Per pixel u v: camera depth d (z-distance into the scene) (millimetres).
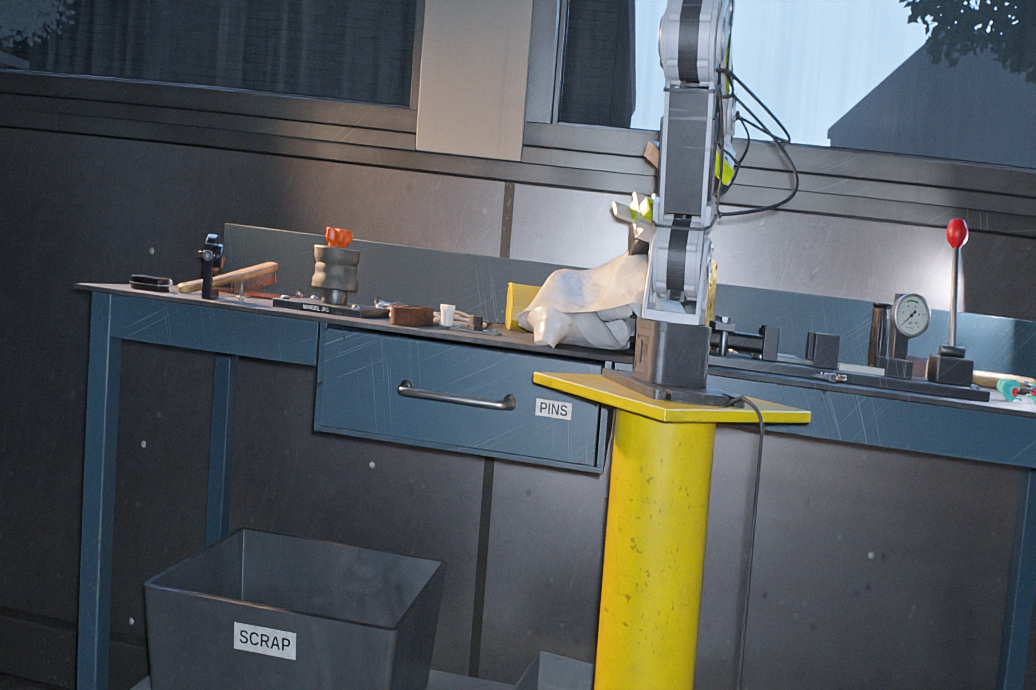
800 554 1952
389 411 1379
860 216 1902
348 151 2054
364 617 1844
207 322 1434
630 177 1966
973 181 1871
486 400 1309
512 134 1992
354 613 1847
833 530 1940
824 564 1946
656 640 1068
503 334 1512
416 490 2069
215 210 2108
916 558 1918
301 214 2079
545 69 1988
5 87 2177
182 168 2115
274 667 1493
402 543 2080
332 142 2059
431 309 1507
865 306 1764
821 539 1945
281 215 2086
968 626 1909
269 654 1491
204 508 2146
